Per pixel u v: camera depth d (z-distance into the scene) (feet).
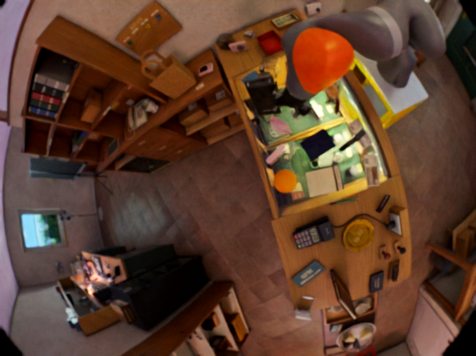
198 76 3.196
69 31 1.148
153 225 7.417
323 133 2.088
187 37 2.718
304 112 1.626
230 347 3.687
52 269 5.165
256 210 5.424
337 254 1.841
